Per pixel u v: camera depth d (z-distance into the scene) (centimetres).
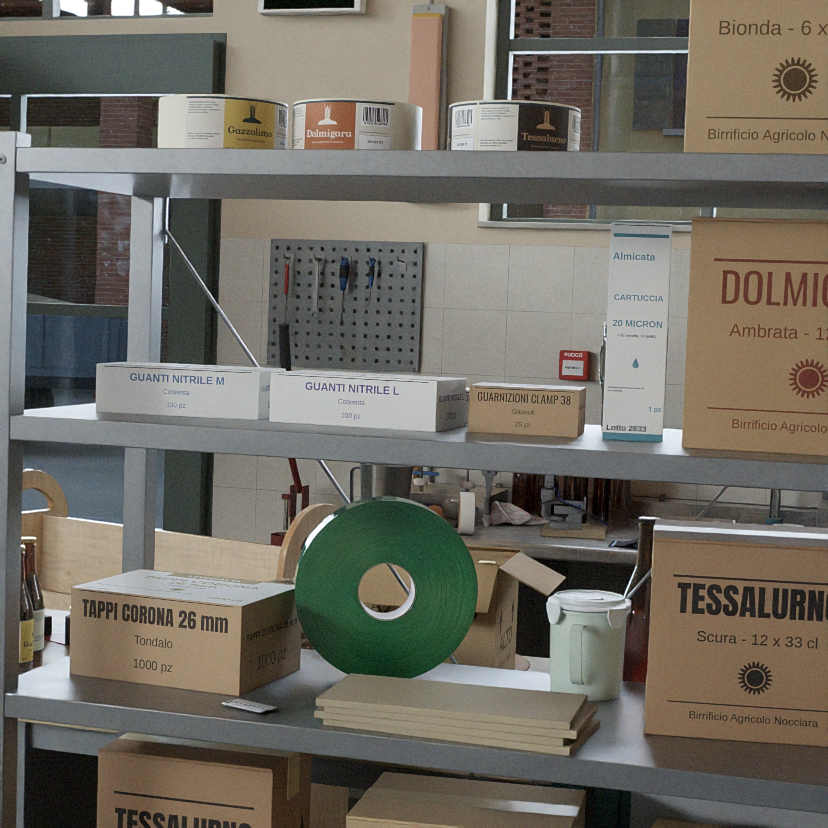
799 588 201.1
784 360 194.5
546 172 190.3
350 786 253.4
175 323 531.5
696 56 199.3
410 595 231.6
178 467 533.7
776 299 194.4
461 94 506.3
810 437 194.1
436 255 511.1
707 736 203.7
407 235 513.5
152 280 249.3
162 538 399.3
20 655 273.9
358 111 213.1
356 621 227.4
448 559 228.2
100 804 227.9
